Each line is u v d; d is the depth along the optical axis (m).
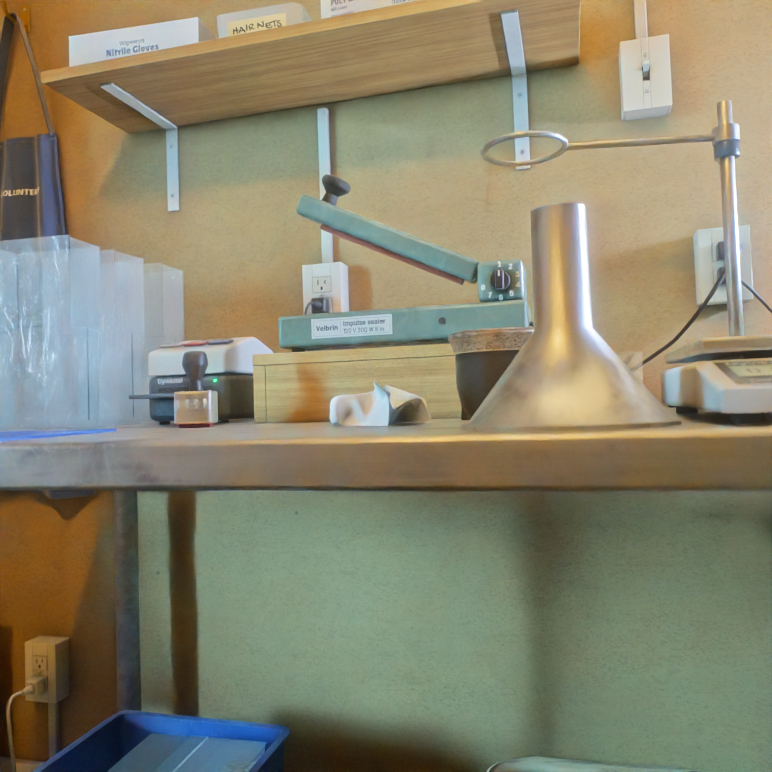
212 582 1.260
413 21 0.967
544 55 1.077
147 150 1.321
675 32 1.075
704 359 0.671
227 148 1.276
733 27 1.053
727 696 1.030
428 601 1.153
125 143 1.335
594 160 1.102
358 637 1.183
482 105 1.152
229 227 1.270
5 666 1.375
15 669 1.368
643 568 1.066
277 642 1.223
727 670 1.031
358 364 0.845
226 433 0.611
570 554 1.095
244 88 1.154
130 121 1.271
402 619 1.164
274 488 0.492
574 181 1.109
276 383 0.873
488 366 0.656
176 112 1.239
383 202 1.193
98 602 1.322
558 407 0.469
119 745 1.088
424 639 1.153
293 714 1.211
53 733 1.326
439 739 1.142
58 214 1.353
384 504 1.178
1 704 1.375
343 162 1.215
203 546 1.266
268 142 1.254
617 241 1.089
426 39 1.016
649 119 1.082
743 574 1.029
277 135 1.250
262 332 1.247
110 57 1.113
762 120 1.039
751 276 1.000
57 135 1.377
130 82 1.119
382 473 0.470
